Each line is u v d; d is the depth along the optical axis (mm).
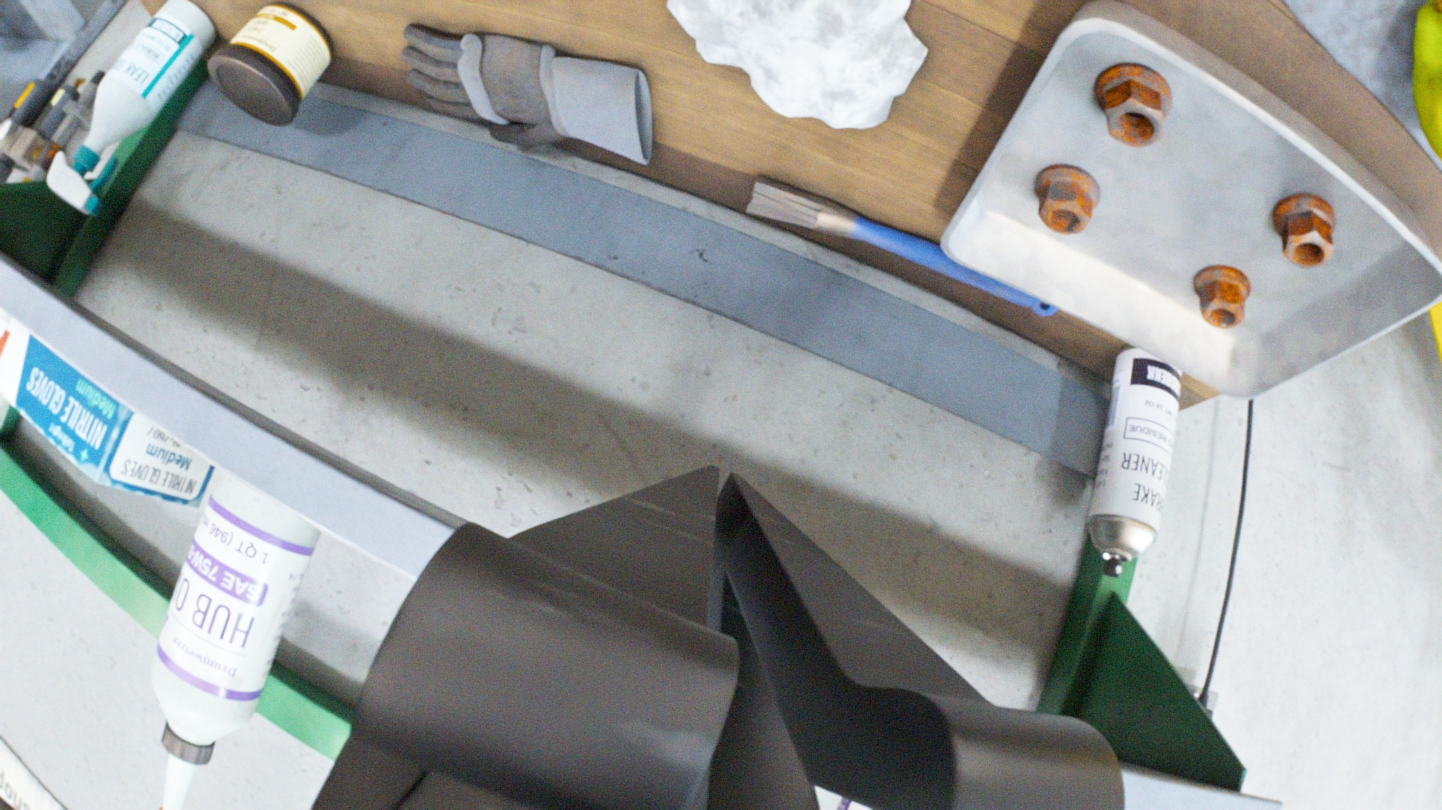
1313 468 640
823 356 612
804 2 324
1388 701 561
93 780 468
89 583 525
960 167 431
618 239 628
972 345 623
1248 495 624
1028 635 575
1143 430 477
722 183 573
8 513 530
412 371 605
